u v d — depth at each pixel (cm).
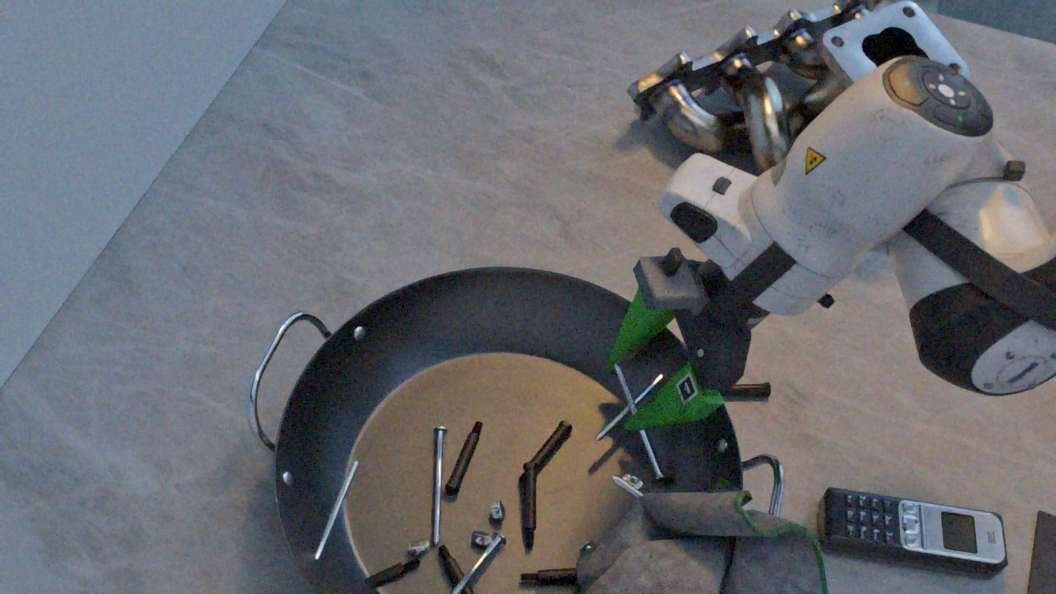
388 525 83.0
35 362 90.5
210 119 107.5
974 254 64.3
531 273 91.2
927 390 93.5
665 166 107.0
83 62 86.4
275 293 95.8
